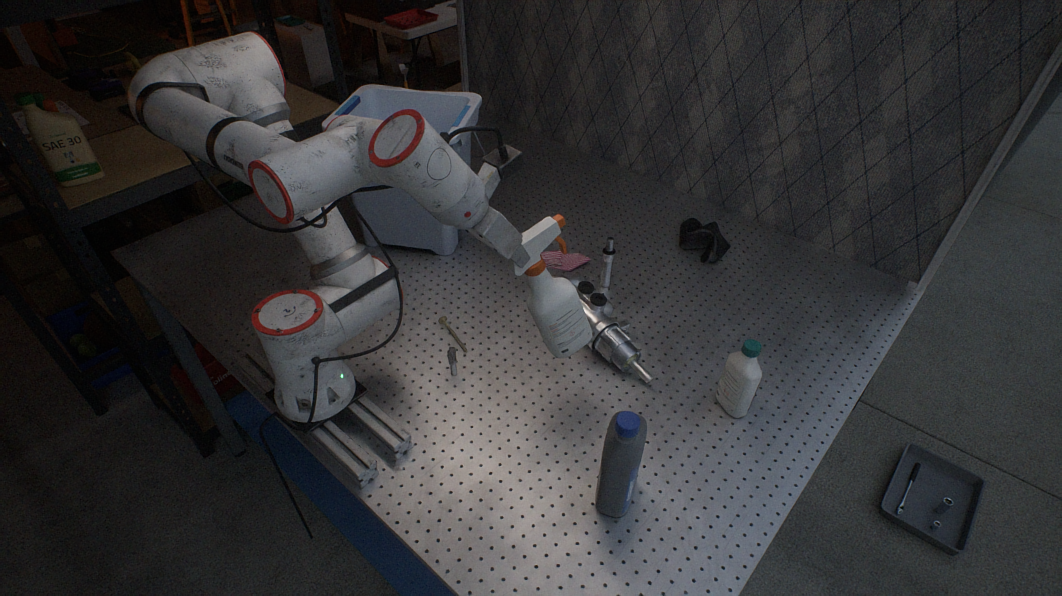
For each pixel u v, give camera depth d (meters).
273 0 5.372
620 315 1.398
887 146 1.379
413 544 0.974
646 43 1.653
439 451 1.110
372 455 1.101
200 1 5.342
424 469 1.080
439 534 0.988
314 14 6.169
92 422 2.266
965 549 1.881
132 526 1.956
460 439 1.130
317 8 5.783
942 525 1.991
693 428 1.157
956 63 1.216
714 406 1.198
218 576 1.838
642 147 1.838
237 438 2.109
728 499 1.043
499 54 2.039
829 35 1.343
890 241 1.483
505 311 1.404
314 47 4.356
